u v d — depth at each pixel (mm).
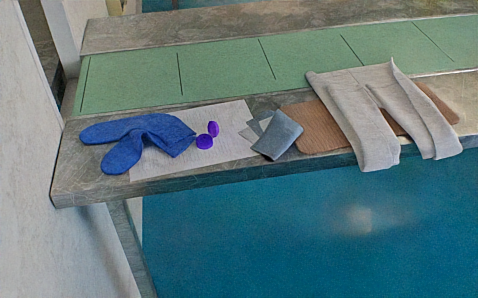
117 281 1338
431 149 905
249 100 1055
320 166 918
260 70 1158
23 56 807
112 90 1104
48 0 1120
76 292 924
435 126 923
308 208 1786
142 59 1219
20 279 658
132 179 860
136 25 1383
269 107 1031
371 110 982
